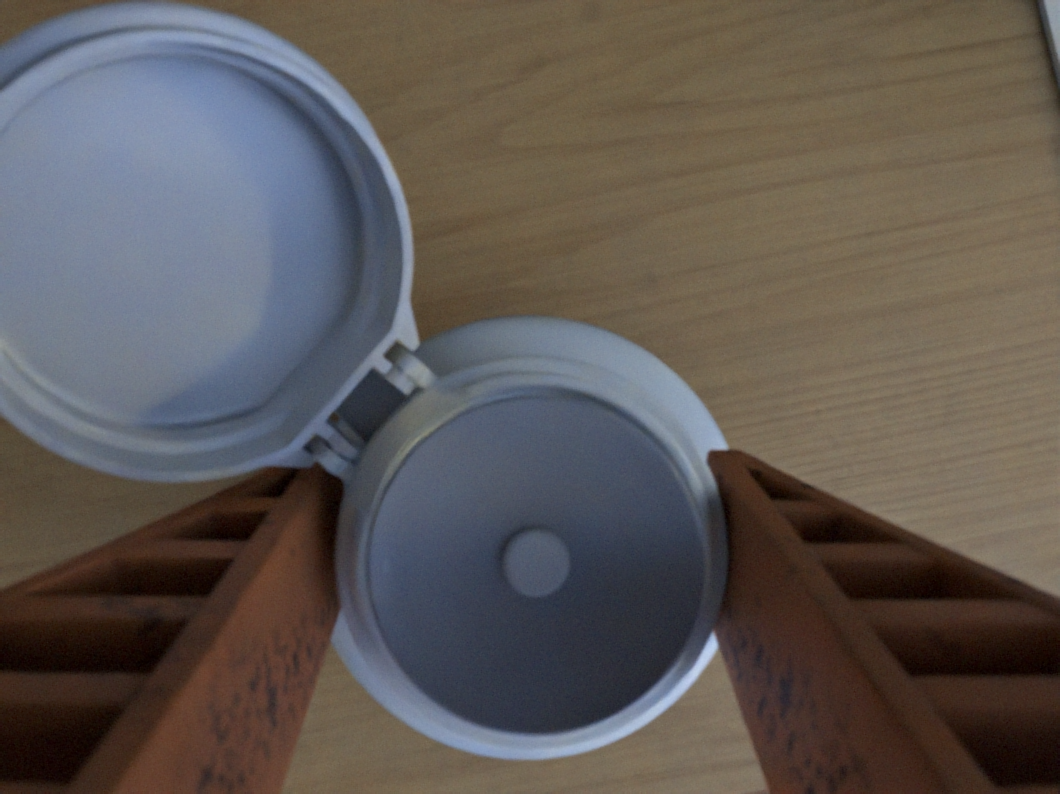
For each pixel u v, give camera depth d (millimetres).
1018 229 194
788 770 73
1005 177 195
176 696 54
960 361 192
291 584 81
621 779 185
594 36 195
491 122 194
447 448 82
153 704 53
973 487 190
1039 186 195
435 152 193
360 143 83
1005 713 55
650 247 192
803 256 193
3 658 65
